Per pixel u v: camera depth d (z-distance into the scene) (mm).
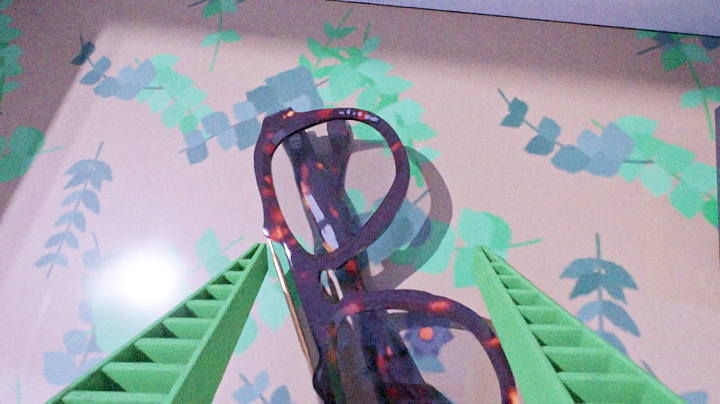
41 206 192
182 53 213
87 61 220
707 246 151
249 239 173
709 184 158
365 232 142
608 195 161
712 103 169
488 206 166
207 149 191
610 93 176
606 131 171
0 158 204
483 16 198
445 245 162
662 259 151
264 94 198
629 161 165
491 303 130
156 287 171
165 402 81
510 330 112
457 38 196
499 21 196
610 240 156
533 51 188
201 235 177
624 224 157
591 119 173
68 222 187
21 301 176
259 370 155
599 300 149
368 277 162
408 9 205
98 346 165
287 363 154
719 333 141
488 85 185
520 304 121
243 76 203
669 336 142
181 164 190
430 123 182
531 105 179
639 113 172
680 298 146
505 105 180
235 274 131
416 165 176
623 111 173
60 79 218
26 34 232
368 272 162
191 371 90
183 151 193
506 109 180
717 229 152
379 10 207
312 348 155
